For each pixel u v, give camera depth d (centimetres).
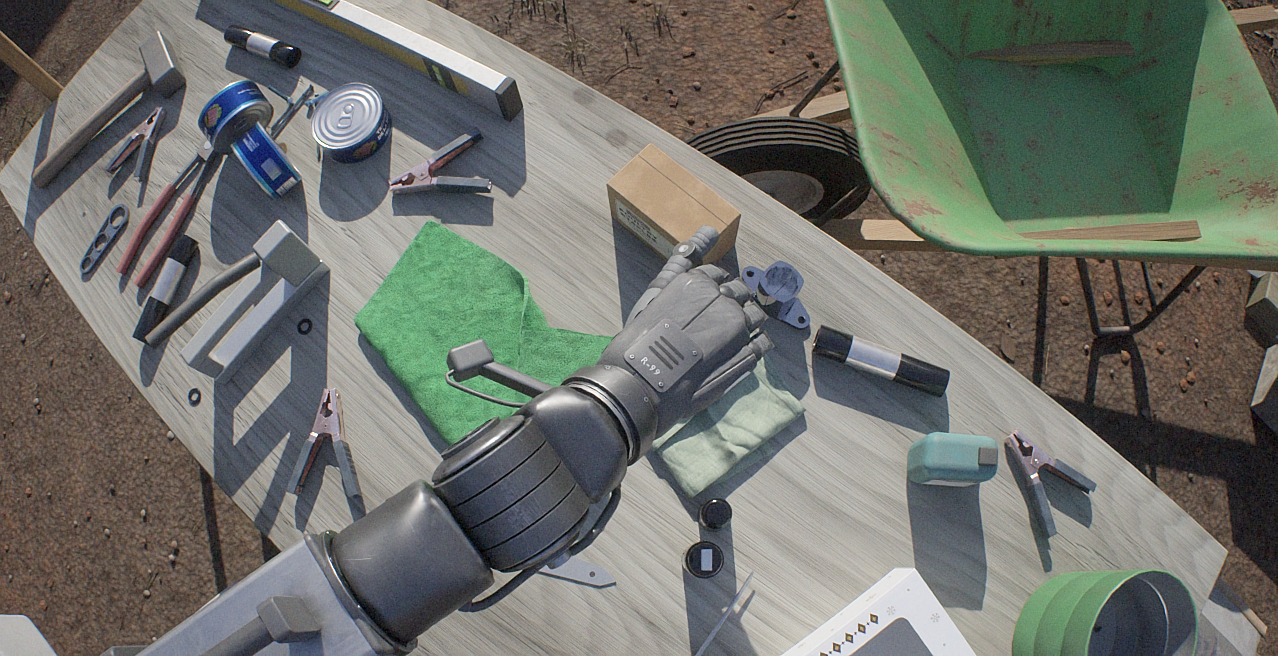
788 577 64.7
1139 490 64.0
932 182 96.2
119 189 80.8
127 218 79.0
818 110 133.1
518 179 76.7
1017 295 148.9
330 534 39.5
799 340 70.5
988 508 65.0
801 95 164.7
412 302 72.8
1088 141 118.5
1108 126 119.2
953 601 62.9
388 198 77.1
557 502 39.1
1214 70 102.7
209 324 66.5
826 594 64.0
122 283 76.9
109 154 82.6
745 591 64.6
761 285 67.2
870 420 68.0
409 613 36.9
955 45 122.0
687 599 64.7
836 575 64.4
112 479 149.3
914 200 88.7
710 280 49.3
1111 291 147.9
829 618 63.4
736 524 66.2
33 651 52.4
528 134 78.1
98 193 81.0
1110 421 140.2
